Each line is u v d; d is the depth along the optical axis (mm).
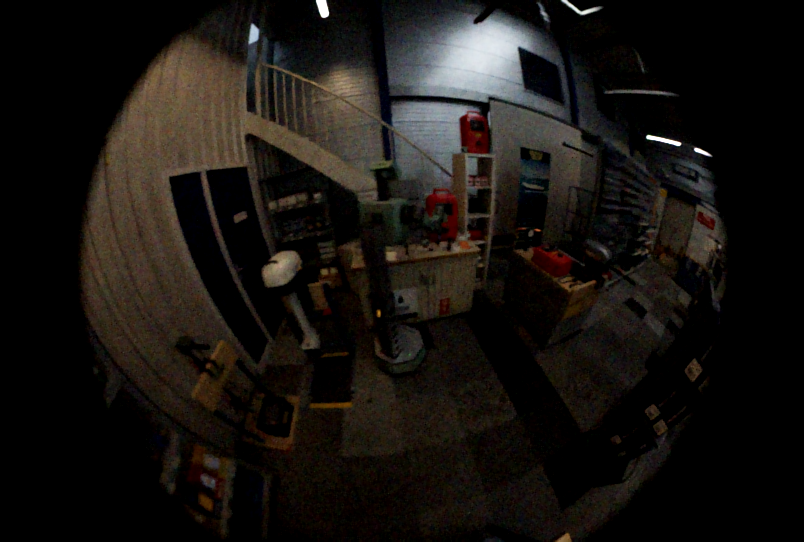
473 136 1864
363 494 755
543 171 2692
